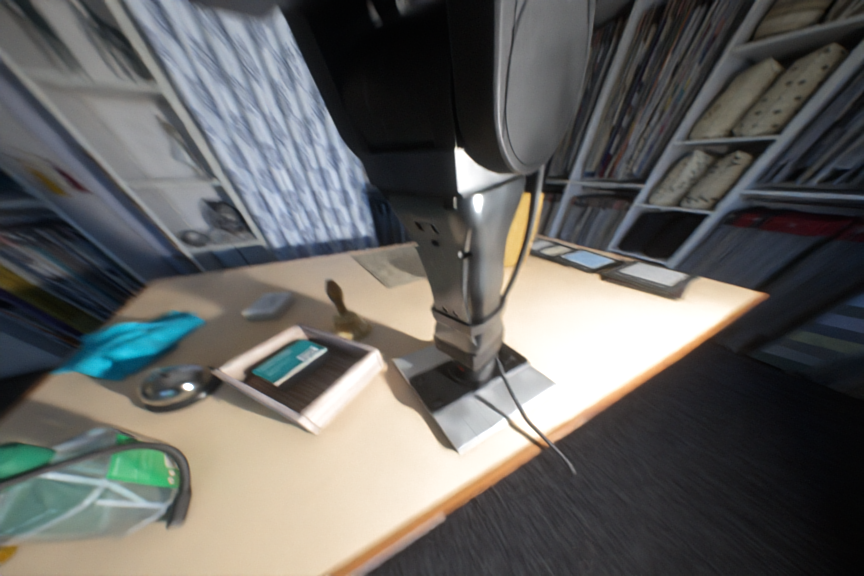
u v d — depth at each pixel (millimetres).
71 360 397
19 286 1121
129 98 993
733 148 1406
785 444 971
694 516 774
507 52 56
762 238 1261
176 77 822
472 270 146
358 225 1444
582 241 2042
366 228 1538
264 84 972
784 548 708
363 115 91
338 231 1497
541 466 904
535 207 140
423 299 577
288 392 334
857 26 867
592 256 813
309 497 232
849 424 1044
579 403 323
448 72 64
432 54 64
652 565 679
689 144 1322
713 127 1207
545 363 388
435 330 246
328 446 275
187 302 570
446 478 246
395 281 662
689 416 1081
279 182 1135
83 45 897
